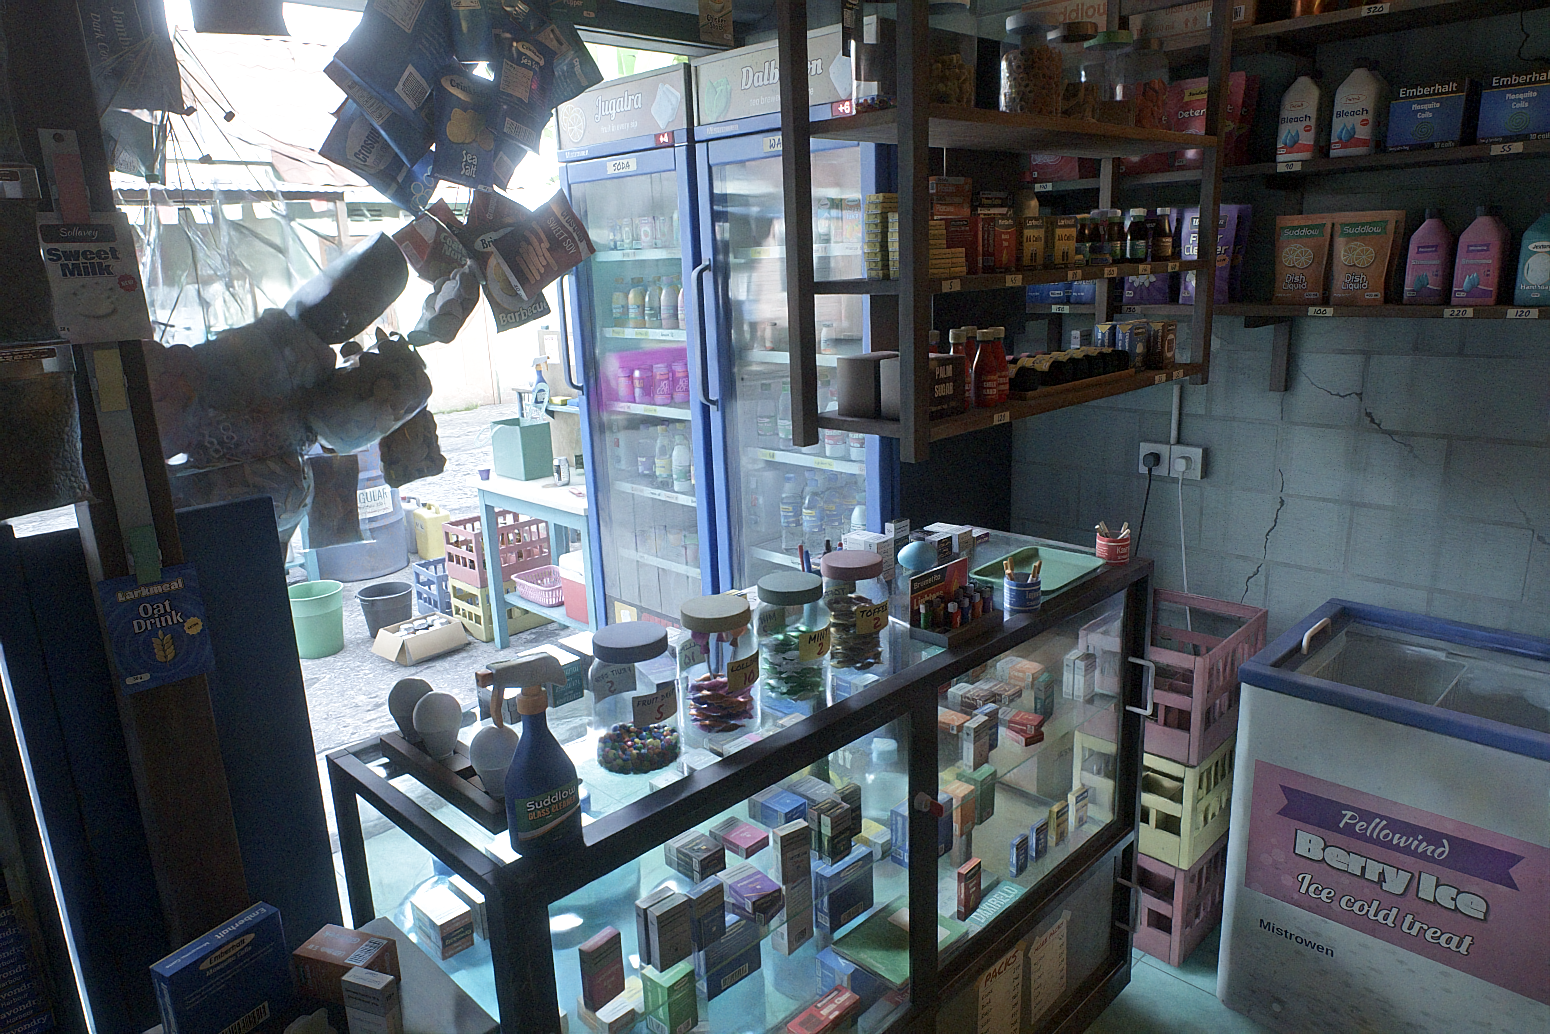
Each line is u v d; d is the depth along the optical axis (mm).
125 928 1256
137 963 1272
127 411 1088
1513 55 2060
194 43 11562
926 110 1496
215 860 1226
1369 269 2120
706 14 1492
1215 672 2319
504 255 1931
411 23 1730
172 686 1164
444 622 4741
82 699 1186
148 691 1147
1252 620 2468
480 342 12689
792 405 1769
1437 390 2272
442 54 1784
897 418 1699
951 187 1918
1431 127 1981
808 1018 1681
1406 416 2325
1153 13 2310
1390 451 2363
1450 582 2331
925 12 1461
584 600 4244
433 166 1801
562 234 1995
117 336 1062
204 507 1249
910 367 1572
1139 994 2392
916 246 1527
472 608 4795
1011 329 2229
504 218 1945
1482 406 2218
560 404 4503
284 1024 1141
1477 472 2249
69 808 1194
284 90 11548
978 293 2122
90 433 1071
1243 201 2479
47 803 1177
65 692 1173
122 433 1088
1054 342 2885
